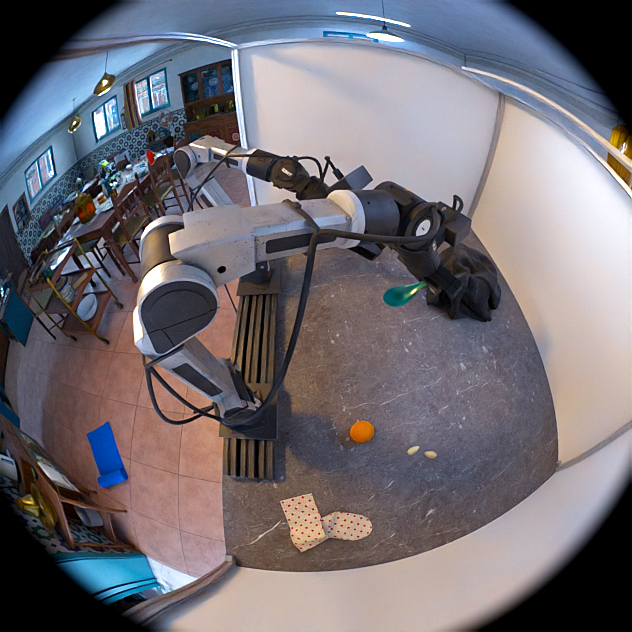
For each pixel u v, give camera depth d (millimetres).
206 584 144
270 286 710
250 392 461
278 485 431
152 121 3255
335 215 203
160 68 2193
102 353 1542
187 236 155
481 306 639
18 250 1750
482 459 425
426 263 321
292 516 386
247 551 322
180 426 1273
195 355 247
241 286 712
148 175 1920
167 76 2454
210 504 996
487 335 637
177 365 230
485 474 398
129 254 2281
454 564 170
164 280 136
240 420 274
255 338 615
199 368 254
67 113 1295
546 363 539
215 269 171
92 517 458
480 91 465
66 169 2829
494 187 745
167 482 1040
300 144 737
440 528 333
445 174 812
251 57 447
